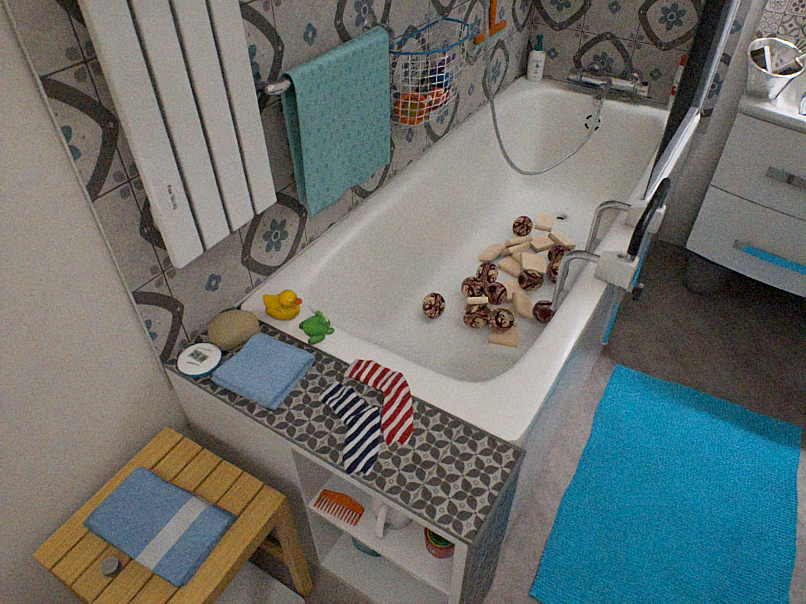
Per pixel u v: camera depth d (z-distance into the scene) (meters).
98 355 1.054
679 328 2.081
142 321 1.104
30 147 0.819
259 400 1.103
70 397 1.033
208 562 1.020
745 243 1.752
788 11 1.778
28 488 1.023
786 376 1.911
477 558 1.001
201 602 0.970
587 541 1.494
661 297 2.205
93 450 1.124
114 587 0.987
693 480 1.623
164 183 0.961
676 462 1.664
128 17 0.808
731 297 2.204
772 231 1.708
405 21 1.501
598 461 1.672
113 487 1.129
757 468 1.652
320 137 1.239
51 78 0.802
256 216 1.279
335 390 1.130
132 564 1.017
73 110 0.846
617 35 2.089
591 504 1.569
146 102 0.880
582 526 1.523
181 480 1.141
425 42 1.623
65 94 0.827
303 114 1.166
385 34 1.308
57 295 0.940
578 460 1.682
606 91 2.087
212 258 1.208
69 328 0.982
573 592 1.399
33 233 0.868
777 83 1.541
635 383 1.885
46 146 0.838
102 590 0.987
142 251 1.047
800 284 1.741
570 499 1.580
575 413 1.806
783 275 1.756
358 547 1.438
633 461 1.669
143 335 1.131
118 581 0.995
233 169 1.085
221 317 1.209
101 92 0.873
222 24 0.949
